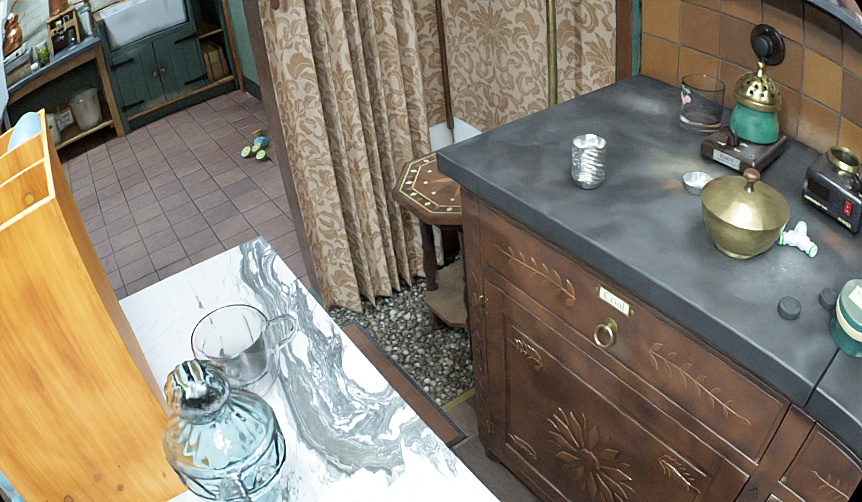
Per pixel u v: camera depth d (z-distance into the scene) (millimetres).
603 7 1274
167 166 3194
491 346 1229
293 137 1691
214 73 3953
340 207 1770
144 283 2320
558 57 1477
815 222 764
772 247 731
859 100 775
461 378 1799
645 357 824
